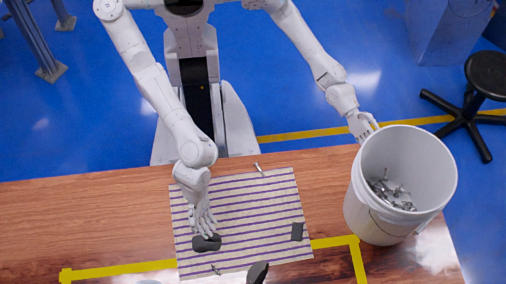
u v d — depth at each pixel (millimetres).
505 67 2491
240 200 1736
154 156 2304
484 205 2615
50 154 2726
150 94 1445
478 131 2780
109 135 2796
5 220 1680
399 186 1715
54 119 2846
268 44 3164
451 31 2816
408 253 1649
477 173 2714
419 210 1676
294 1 3369
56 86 2968
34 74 3014
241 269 1611
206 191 1434
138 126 2830
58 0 3033
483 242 2508
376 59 3118
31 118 2847
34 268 1597
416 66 3097
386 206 1357
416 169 1635
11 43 3143
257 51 3132
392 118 2890
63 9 3123
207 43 1697
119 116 2863
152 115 2871
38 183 1756
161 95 1441
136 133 2806
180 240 1657
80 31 3201
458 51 2984
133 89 2964
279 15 1744
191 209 1458
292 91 2976
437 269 1622
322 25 3259
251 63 3081
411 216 1374
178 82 1861
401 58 3127
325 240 1669
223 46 3149
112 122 2841
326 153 1841
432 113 2915
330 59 1750
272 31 3222
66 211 1703
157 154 2310
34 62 3063
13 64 3053
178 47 1691
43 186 1750
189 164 1363
